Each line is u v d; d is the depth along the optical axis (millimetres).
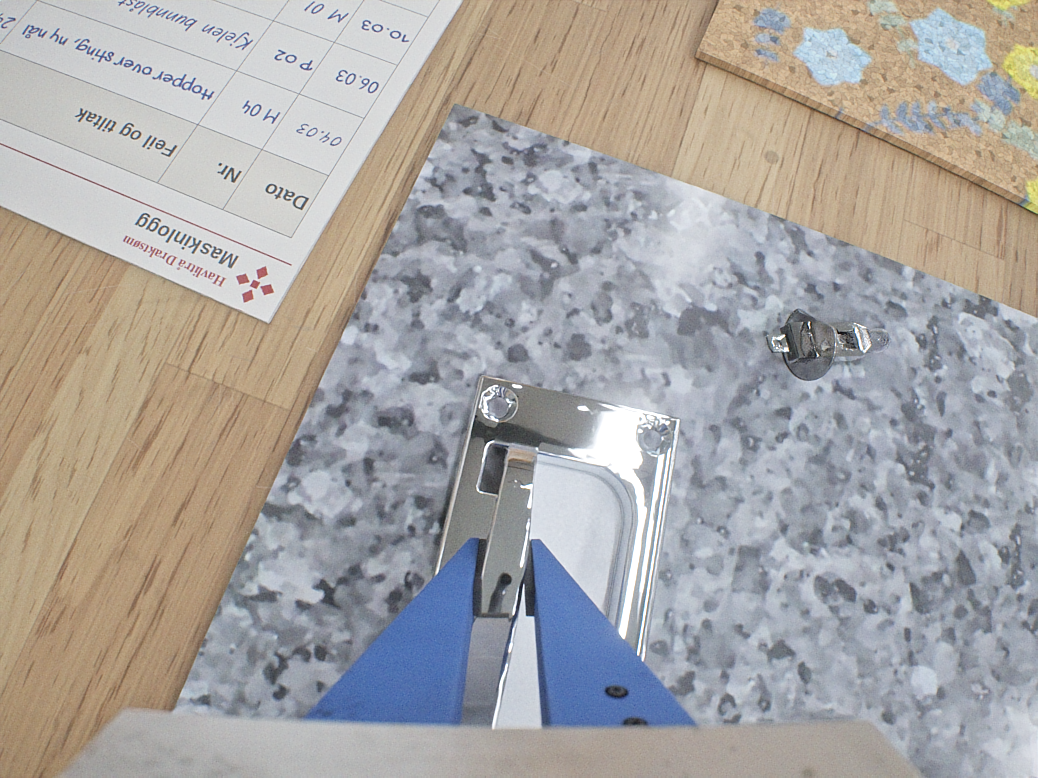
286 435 204
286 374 209
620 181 235
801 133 252
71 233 217
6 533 188
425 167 231
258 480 199
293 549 191
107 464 197
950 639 196
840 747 63
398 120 240
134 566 189
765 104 255
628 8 264
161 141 229
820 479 208
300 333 214
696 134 248
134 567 189
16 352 205
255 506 197
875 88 255
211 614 187
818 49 259
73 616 183
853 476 209
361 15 252
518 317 217
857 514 206
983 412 219
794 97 254
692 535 200
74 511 192
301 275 220
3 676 177
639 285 224
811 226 239
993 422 218
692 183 241
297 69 242
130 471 197
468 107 244
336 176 230
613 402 211
